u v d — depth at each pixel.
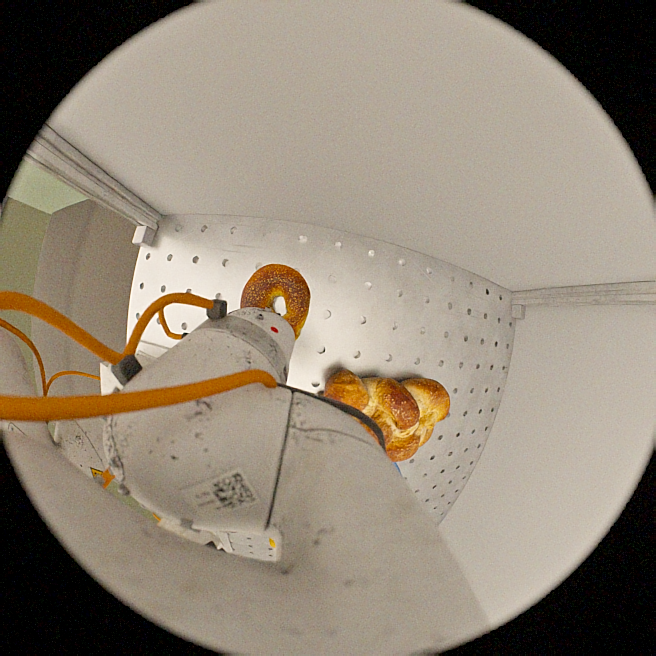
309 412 0.070
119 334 0.897
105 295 0.860
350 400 0.220
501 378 0.334
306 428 0.062
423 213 0.184
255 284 0.231
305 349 0.272
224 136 0.100
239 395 0.067
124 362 0.051
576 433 0.125
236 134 0.100
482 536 0.195
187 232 0.240
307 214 0.237
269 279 0.233
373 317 0.284
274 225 0.260
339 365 0.280
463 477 0.343
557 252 0.132
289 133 0.104
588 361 0.141
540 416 0.221
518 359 0.315
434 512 0.332
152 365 0.061
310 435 0.058
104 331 0.867
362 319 0.295
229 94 0.060
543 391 0.232
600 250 0.070
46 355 0.643
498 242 0.183
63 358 0.739
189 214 0.239
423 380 0.266
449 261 0.293
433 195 0.149
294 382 0.271
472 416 0.325
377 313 0.285
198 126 0.082
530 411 0.250
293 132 0.103
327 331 0.276
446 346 0.305
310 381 0.275
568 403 0.166
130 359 0.055
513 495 0.195
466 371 0.315
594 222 0.053
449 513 0.335
